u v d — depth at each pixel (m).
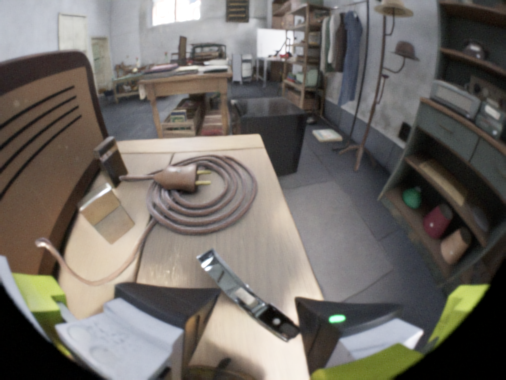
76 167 0.131
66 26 1.981
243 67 4.499
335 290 0.463
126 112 2.711
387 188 0.869
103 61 4.571
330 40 1.375
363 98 1.546
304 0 1.767
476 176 0.267
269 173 0.212
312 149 1.632
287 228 0.138
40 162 0.071
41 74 0.071
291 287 0.085
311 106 2.434
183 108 1.846
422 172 0.588
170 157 0.240
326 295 0.451
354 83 1.569
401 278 0.364
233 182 0.191
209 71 1.175
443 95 0.437
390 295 0.310
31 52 1.105
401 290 0.299
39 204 0.056
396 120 1.111
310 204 1.009
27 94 0.054
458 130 0.337
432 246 0.369
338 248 0.683
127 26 4.232
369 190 1.046
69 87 0.123
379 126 1.338
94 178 0.175
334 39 1.369
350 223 0.820
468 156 0.265
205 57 2.701
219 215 0.147
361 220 0.820
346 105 1.868
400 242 0.575
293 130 1.092
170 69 1.164
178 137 1.512
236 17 4.770
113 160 0.167
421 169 0.607
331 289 0.474
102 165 0.148
